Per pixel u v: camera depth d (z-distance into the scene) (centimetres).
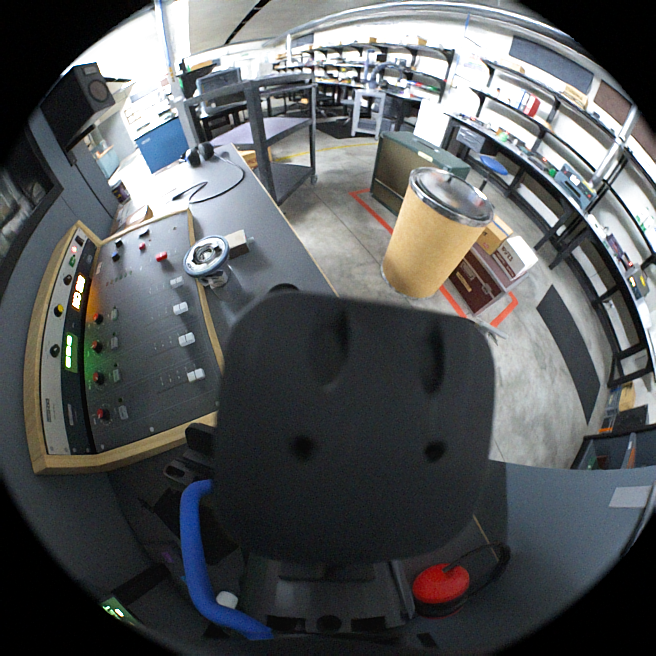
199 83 77.3
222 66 267.9
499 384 104.2
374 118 263.9
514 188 186.8
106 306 24.3
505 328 119.7
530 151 119.8
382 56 150.9
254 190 48.0
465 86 129.4
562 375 105.7
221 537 17.4
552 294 137.4
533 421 93.2
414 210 77.9
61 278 15.6
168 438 19.5
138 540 13.0
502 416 96.1
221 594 10.4
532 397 100.0
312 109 97.7
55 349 11.9
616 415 64.7
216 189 49.2
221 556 15.6
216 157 60.5
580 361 110.2
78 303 20.4
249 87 50.2
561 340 117.9
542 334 119.5
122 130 243.9
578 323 127.5
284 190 135.1
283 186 137.5
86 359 18.8
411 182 71.8
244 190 48.2
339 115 299.8
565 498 16.2
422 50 114.9
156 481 20.6
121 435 16.8
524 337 117.7
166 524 16.2
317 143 217.4
